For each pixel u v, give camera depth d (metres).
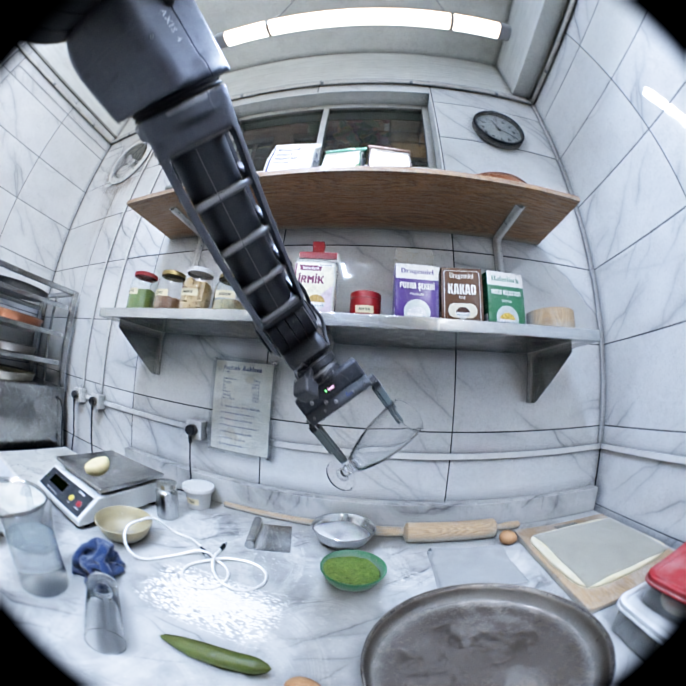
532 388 0.784
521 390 0.802
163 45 0.091
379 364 0.865
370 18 0.621
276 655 0.234
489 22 0.539
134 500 0.562
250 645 0.245
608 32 0.301
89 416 0.937
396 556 0.576
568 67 0.630
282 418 0.862
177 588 0.334
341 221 0.918
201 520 0.638
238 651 0.226
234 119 0.178
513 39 0.816
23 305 0.931
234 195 0.234
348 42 1.152
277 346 0.396
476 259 0.897
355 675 0.207
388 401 0.433
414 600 0.367
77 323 1.040
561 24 0.504
